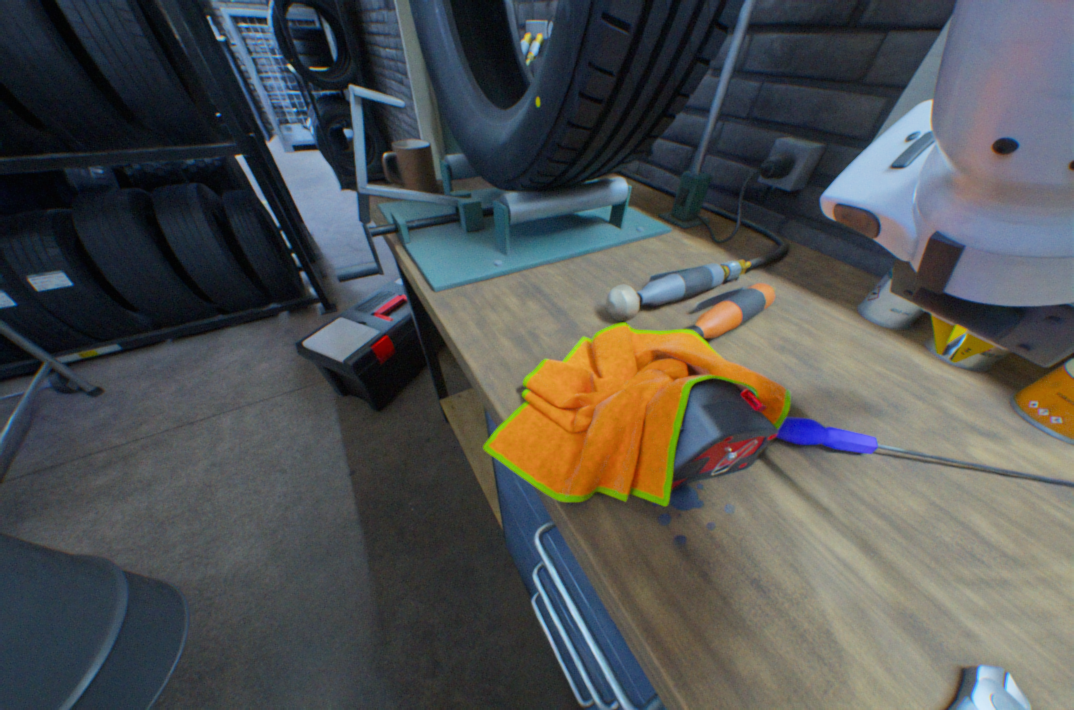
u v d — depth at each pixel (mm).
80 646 678
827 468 306
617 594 231
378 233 561
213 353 1665
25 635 605
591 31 304
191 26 1367
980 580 245
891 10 469
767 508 278
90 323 1439
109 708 726
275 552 1050
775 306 494
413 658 884
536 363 391
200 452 1283
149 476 1209
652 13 301
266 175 1761
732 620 223
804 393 372
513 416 331
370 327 1325
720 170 743
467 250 564
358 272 581
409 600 974
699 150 621
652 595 231
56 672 641
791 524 269
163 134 1241
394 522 1126
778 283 542
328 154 3226
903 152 178
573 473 282
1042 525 276
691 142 777
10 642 586
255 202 1632
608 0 282
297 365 1627
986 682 196
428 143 737
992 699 190
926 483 299
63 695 652
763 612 227
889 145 188
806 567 247
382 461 1283
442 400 1301
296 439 1337
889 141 189
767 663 208
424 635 919
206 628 913
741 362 404
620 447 279
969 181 122
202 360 1628
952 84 105
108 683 720
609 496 280
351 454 1299
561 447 305
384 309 1409
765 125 646
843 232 602
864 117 528
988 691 193
